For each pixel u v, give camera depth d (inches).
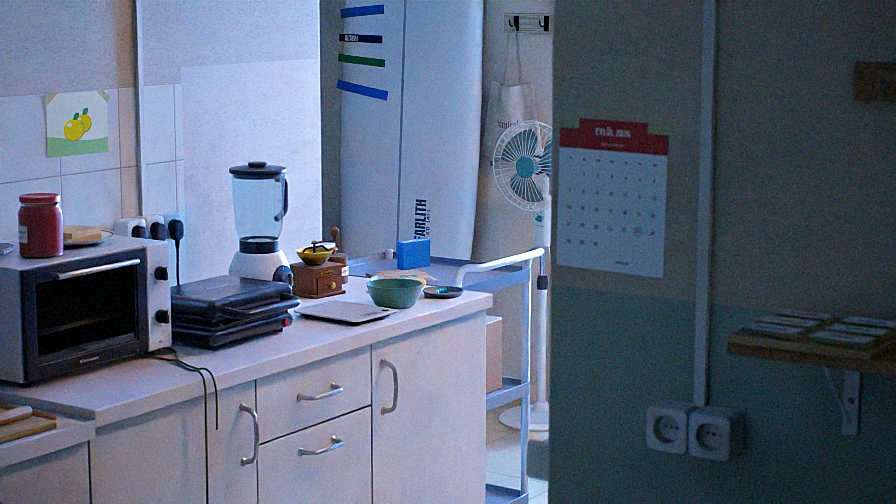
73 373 142.78
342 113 273.95
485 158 267.22
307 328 161.08
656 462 95.72
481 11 259.29
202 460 143.13
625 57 93.27
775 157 89.13
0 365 137.65
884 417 87.73
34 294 135.93
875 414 87.98
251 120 179.66
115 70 162.10
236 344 154.06
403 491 169.40
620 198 94.63
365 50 269.72
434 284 190.55
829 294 88.49
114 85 162.18
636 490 96.71
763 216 89.97
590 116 95.02
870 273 87.08
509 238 266.77
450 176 262.53
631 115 93.56
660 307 94.20
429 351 171.02
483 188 268.22
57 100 156.14
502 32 262.24
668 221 93.18
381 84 268.36
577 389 97.99
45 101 154.90
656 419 93.24
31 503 127.11
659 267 93.86
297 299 156.26
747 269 90.92
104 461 133.24
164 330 149.34
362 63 270.12
